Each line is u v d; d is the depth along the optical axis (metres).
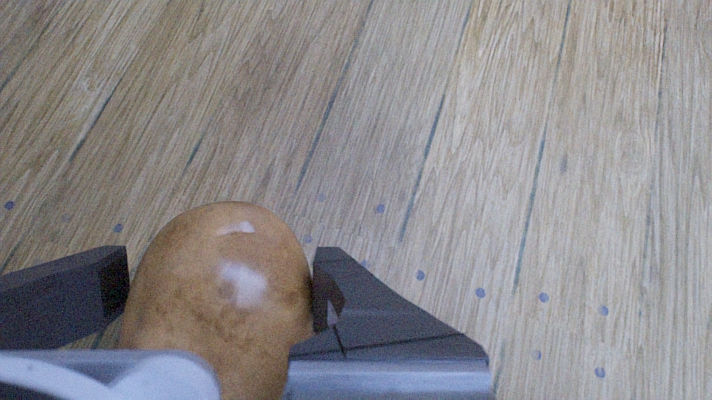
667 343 0.196
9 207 0.213
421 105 0.238
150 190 0.217
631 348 0.195
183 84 0.239
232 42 0.250
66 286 0.133
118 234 0.209
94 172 0.220
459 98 0.240
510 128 0.234
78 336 0.138
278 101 0.237
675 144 0.232
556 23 0.259
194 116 0.233
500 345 0.195
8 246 0.206
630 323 0.199
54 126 0.229
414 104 0.238
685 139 0.233
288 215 0.214
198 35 0.251
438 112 0.236
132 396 0.058
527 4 0.264
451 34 0.255
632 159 0.229
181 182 0.219
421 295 0.202
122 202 0.215
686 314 0.201
